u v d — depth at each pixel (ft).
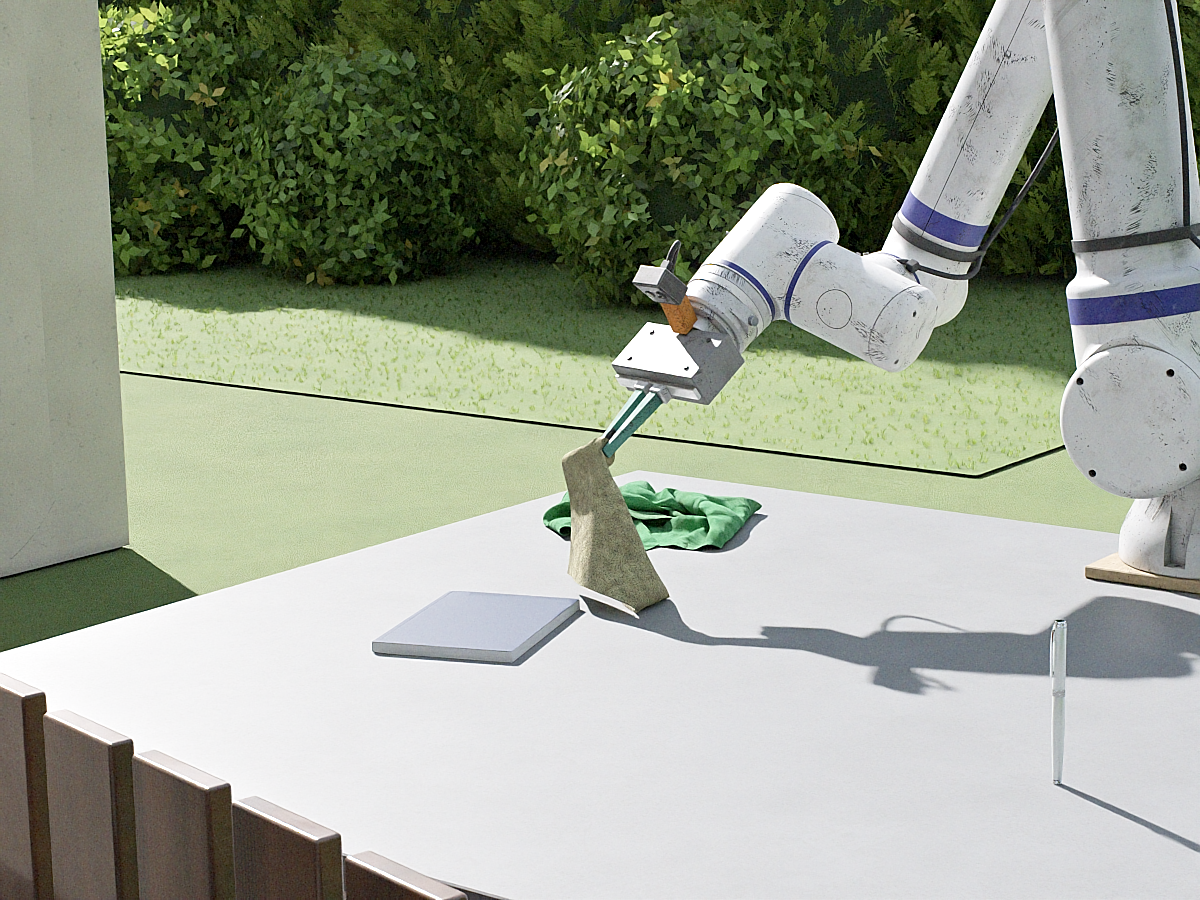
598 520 8.234
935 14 38.919
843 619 8.057
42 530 20.965
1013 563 8.788
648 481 10.357
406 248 40.594
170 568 20.982
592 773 6.527
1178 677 7.327
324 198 40.122
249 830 4.459
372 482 24.491
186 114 41.461
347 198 39.706
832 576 8.642
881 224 39.082
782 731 6.863
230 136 41.479
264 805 4.471
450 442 26.577
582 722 6.980
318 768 6.612
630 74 35.995
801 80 36.614
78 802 4.990
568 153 36.103
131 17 42.312
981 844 5.942
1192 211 7.796
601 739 6.820
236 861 4.513
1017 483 23.873
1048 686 7.255
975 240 8.749
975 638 7.797
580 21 40.997
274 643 7.889
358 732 6.926
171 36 42.015
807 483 24.054
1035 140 37.839
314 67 40.541
